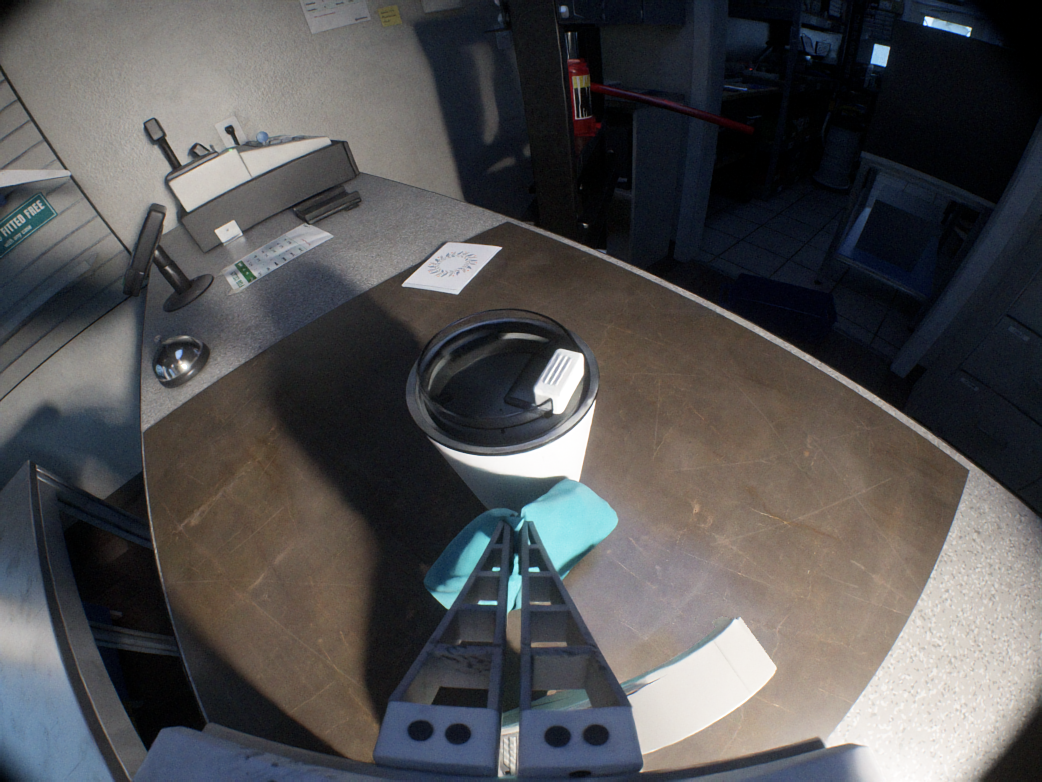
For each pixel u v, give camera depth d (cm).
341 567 25.9
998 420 73.0
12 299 75.4
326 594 24.6
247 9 70.9
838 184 227.1
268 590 25.2
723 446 27.2
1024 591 13.4
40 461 106.5
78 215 78.3
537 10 46.8
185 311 57.3
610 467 27.9
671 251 191.5
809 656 16.8
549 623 8.7
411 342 40.2
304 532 28.1
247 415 37.5
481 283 45.1
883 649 15.4
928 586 16.8
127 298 103.2
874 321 143.4
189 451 35.6
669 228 180.2
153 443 37.4
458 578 13.7
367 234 60.5
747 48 196.1
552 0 44.6
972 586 15.5
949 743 9.9
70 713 17.2
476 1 104.6
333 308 47.4
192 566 27.0
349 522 28.2
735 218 214.0
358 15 89.7
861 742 12.4
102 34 51.9
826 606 18.4
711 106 122.4
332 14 85.4
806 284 165.9
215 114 88.3
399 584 24.6
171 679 91.7
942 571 17.0
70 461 116.4
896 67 73.3
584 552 19.1
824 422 26.6
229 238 75.6
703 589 21.2
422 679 6.8
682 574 22.1
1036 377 57.8
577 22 46.7
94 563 124.5
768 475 25.0
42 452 105.8
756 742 14.4
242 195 71.6
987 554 16.3
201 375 44.0
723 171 243.9
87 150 70.3
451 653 7.3
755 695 16.2
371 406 35.4
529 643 7.5
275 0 73.2
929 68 64.5
